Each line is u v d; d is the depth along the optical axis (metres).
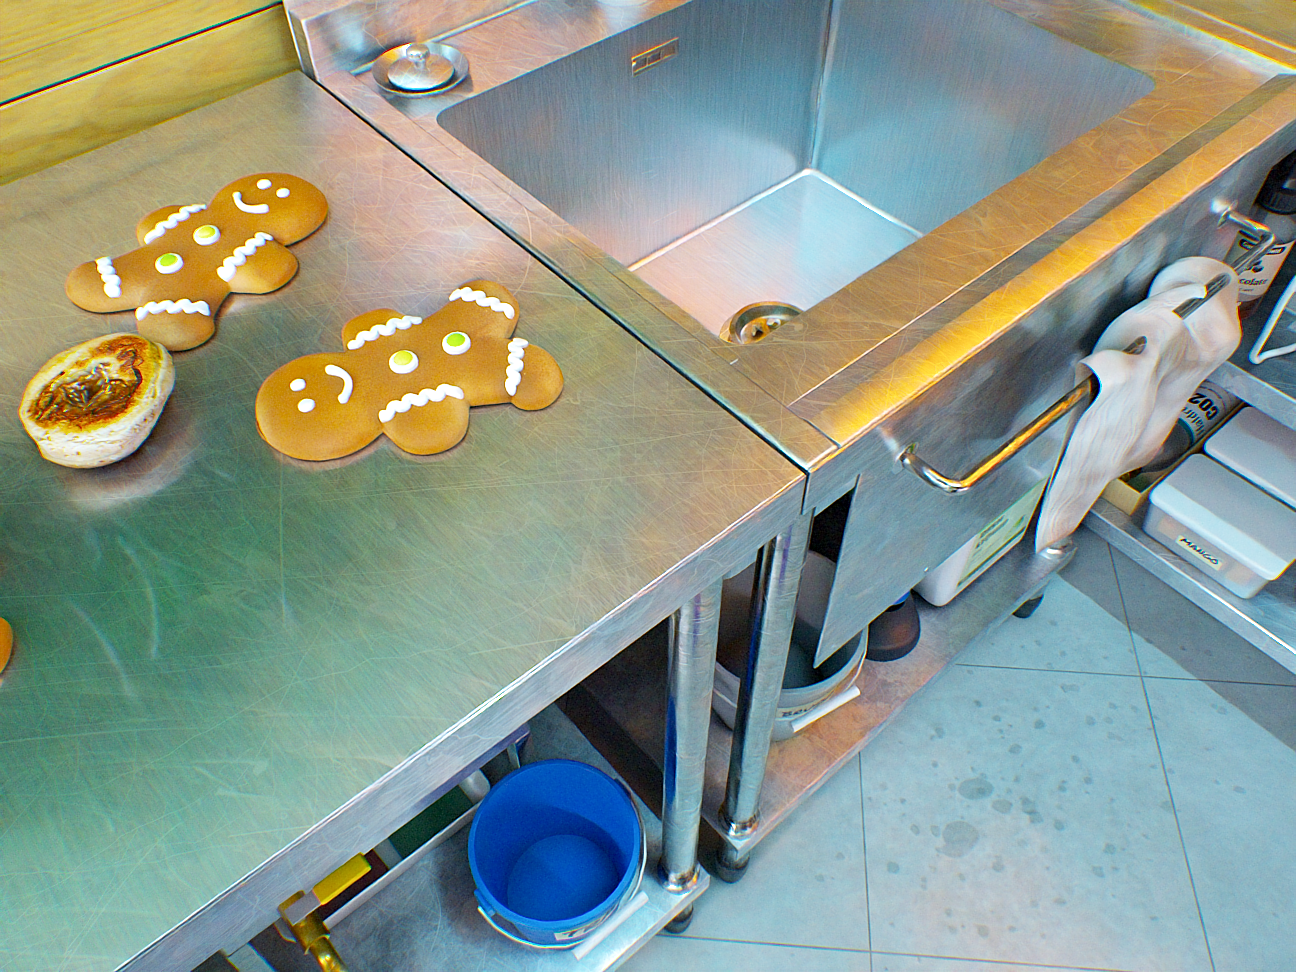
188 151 0.872
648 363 0.710
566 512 0.632
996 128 1.100
